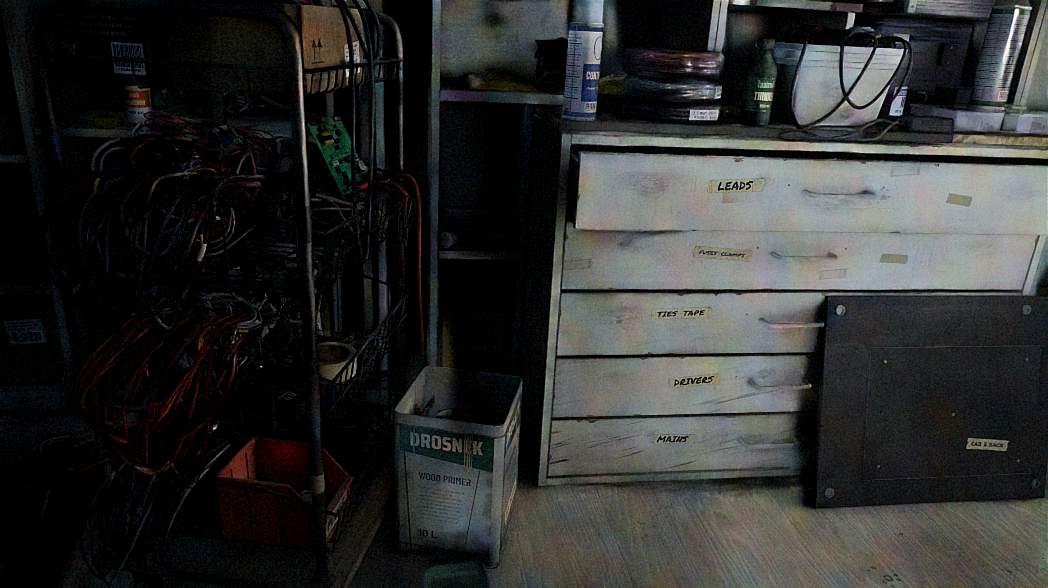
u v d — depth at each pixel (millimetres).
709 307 1521
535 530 1474
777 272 1516
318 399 1059
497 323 1849
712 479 1676
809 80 1482
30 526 1389
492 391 1463
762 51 1438
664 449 1629
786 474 1704
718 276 1500
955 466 1625
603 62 2017
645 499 1591
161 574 1185
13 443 1670
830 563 1427
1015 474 1653
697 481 1665
